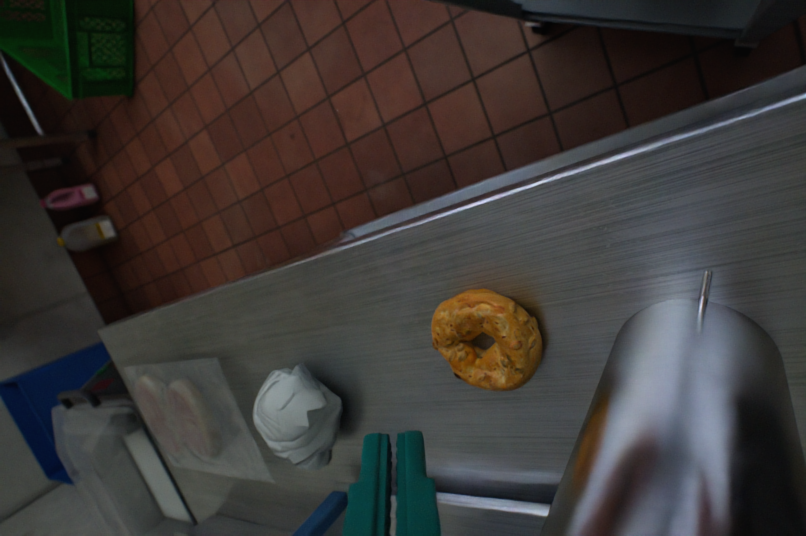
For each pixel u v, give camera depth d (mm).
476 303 364
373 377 495
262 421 512
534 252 351
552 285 352
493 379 376
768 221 267
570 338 359
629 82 1047
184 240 2225
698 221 286
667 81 1009
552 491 421
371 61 1372
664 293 311
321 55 1456
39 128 2128
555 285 351
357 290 462
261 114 1678
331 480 608
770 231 269
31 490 2300
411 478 175
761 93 751
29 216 2513
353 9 1343
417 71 1307
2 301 2357
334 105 1497
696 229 288
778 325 283
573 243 333
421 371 455
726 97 776
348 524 155
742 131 259
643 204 299
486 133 1266
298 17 1451
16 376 2153
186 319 661
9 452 2266
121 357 831
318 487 631
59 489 2309
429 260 404
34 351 2414
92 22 2002
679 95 1006
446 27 1221
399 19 1281
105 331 829
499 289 378
